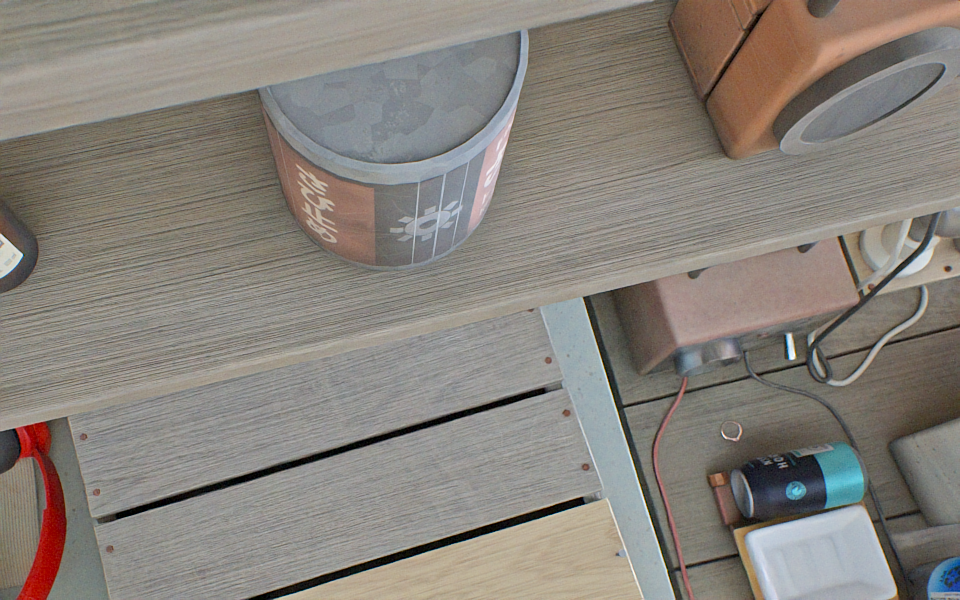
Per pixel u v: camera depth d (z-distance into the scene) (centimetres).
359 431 63.5
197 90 16.5
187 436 63.3
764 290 81.1
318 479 62.8
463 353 64.7
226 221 46.4
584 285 45.9
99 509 62.2
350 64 16.8
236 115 47.6
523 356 64.7
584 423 74.9
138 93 16.2
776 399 91.9
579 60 48.4
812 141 45.0
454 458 63.1
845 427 90.9
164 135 47.3
